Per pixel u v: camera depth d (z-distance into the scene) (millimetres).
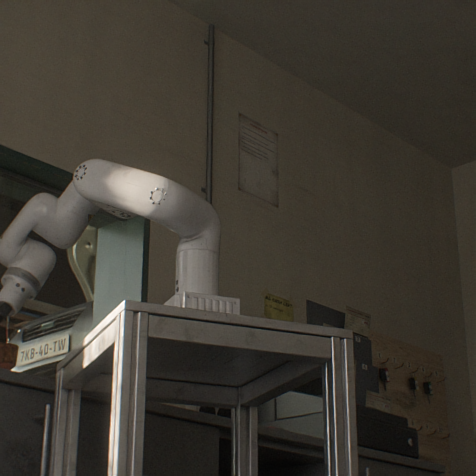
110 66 3018
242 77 3497
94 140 2888
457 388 4029
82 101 2893
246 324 1579
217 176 3257
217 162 3275
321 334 1629
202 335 1543
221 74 3413
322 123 3798
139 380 1475
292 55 3611
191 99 3260
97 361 1641
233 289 3171
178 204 1745
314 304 3457
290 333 1608
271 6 3331
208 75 3340
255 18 3396
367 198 3897
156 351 1725
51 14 2891
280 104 3625
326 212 3665
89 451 1936
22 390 1858
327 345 1628
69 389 1830
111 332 1557
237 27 3447
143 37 3163
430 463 2780
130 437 1446
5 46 2731
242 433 1930
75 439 1796
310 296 3461
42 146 2737
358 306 3661
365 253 3786
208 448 2176
